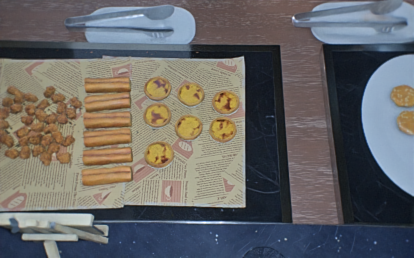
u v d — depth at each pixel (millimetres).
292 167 1061
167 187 992
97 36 1212
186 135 1024
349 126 1056
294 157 1072
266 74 1116
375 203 978
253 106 1078
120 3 1267
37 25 1233
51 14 1249
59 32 1224
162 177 1001
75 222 716
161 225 878
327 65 1127
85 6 1262
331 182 1046
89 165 1004
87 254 856
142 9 1209
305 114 1121
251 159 1020
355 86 1101
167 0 1273
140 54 1141
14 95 1089
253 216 965
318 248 861
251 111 1072
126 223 880
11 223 688
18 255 856
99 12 1240
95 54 1140
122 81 1079
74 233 751
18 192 988
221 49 1147
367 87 1080
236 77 1111
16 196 984
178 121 1037
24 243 865
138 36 1213
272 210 970
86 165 1001
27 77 1110
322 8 1249
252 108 1076
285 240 866
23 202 978
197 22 1241
